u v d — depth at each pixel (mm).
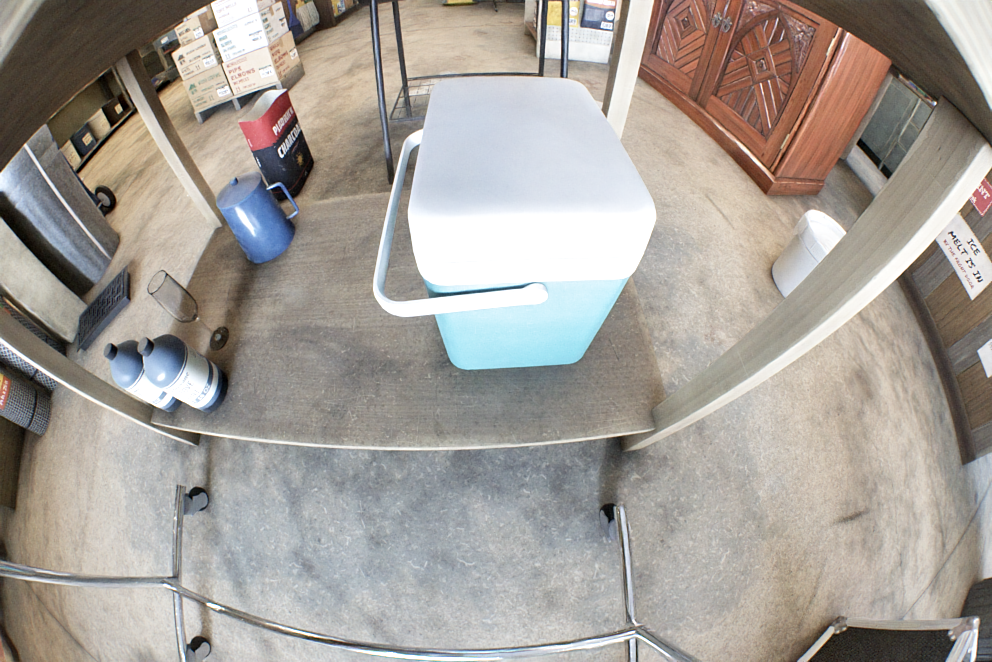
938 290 706
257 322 629
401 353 599
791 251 829
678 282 911
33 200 470
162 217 1130
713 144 1367
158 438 634
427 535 589
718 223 1054
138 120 2281
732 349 335
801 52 728
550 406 551
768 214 1109
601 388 567
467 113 402
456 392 564
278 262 713
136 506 519
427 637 474
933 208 87
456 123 388
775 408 705
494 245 318
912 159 95
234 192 580
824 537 503
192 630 381
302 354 594
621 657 439
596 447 683
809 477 597
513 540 586
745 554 526
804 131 892
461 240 310
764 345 281
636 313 644
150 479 570
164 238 1048
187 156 606
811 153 1000
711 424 697
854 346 790
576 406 551
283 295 664
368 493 627
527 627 489
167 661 298
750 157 1199
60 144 1577
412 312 382
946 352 651
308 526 579
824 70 666
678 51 1402
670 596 502
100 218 919
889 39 54
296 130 1032
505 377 578
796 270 812
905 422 618
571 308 423
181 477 591
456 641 472
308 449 668
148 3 63
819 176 1141
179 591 341
